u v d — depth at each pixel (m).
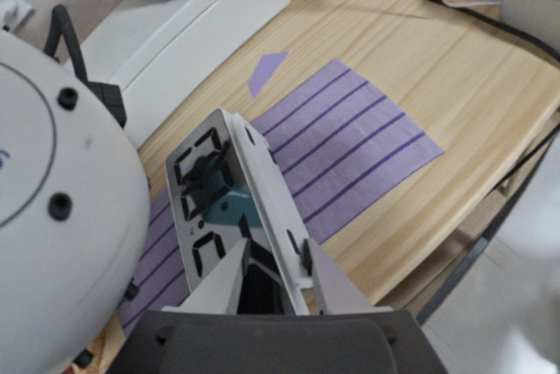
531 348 0.226
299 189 0.231
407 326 0.075
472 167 0.184
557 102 0.172
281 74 0.282
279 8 0.307
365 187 0.210
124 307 0.260
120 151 0.054
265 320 0.081
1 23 0.371
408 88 0.224
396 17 0.253
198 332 0.053
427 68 0.223
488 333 0.251
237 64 0.314
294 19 0.307
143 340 0.070
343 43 0.266
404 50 0.237
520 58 0.191
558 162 0.269
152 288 0.255
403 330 0.073
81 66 0.113
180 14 0.252
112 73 0.256
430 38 0.231
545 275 0.243
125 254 0.053
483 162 0.182
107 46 0.291
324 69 0.262
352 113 0.235
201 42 0.284
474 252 0.665
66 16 0.096
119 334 0.253
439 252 0.819
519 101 0.182
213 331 0.053
